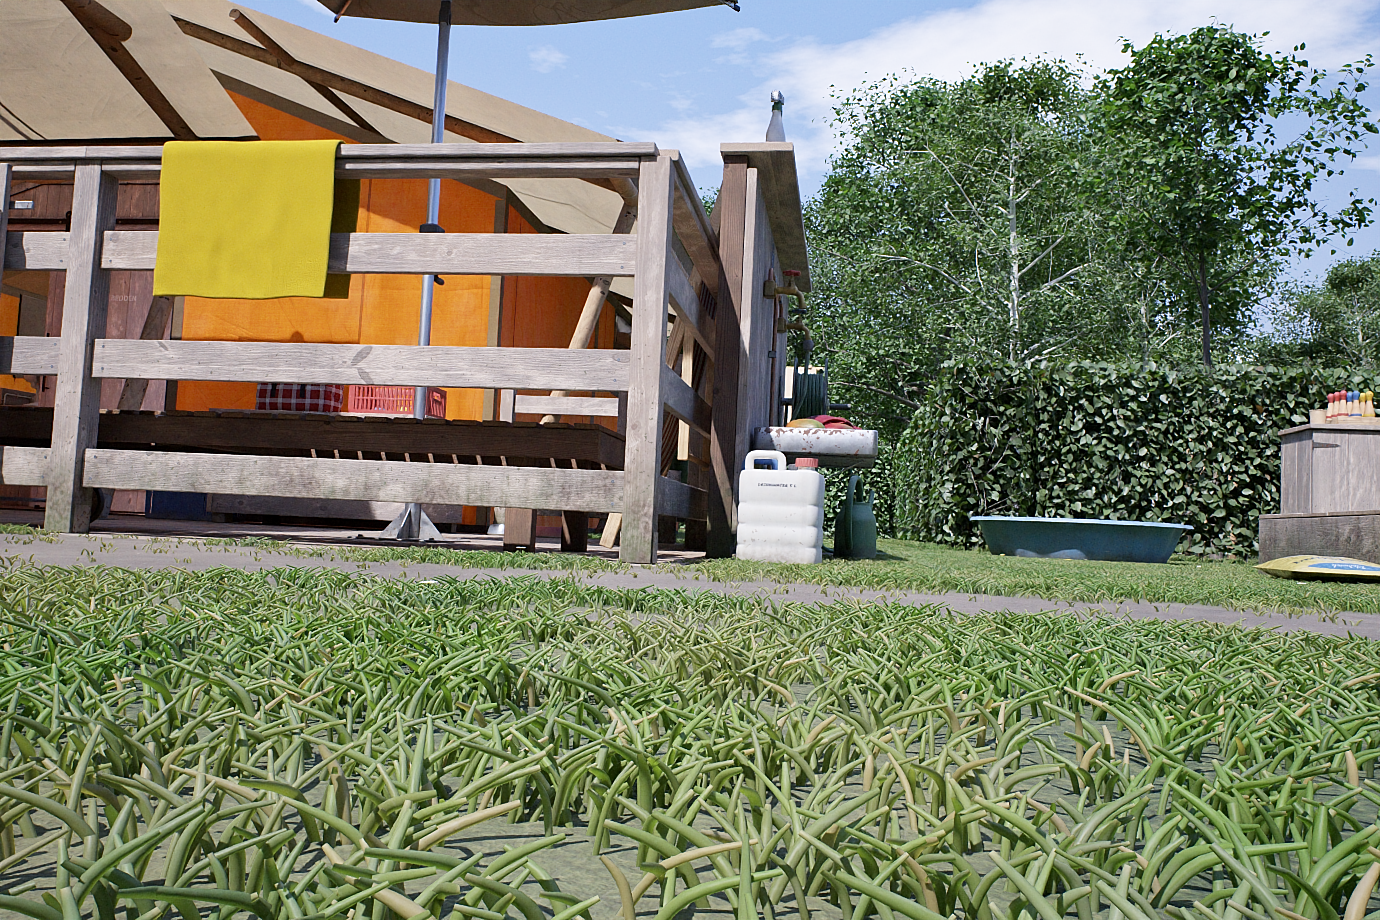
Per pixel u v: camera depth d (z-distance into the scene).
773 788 0.278
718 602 1.019
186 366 2.510
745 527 2.492
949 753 0.346
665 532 5.289
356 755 0.297
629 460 2.312
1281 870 0.236
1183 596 1.736
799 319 3.909
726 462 2.930
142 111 5.174
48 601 0.736
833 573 1.853
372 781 0.287
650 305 2.331
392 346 2.436
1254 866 0.262
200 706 0.427
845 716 0.427
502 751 0.298
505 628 0.765
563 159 2.386
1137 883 0.266
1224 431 6.854
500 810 0.240
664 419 4.785
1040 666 0.671
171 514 5.446
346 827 0.234
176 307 5.979
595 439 2.466
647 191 2.352
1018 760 0.398
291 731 0.345
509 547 2.507
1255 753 0.389
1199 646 0.728
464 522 5.633
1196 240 8.768
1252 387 6.870
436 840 0.236
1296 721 0.442
